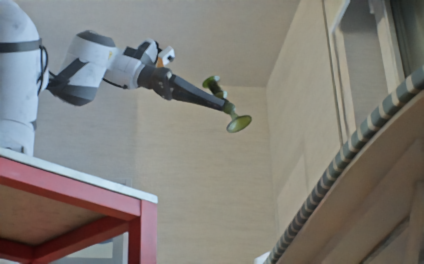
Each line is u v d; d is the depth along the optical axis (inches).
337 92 103.65
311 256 57.14
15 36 54.38
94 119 144.20
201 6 128.16
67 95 64.94
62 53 140.18
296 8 129.19
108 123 144.16
